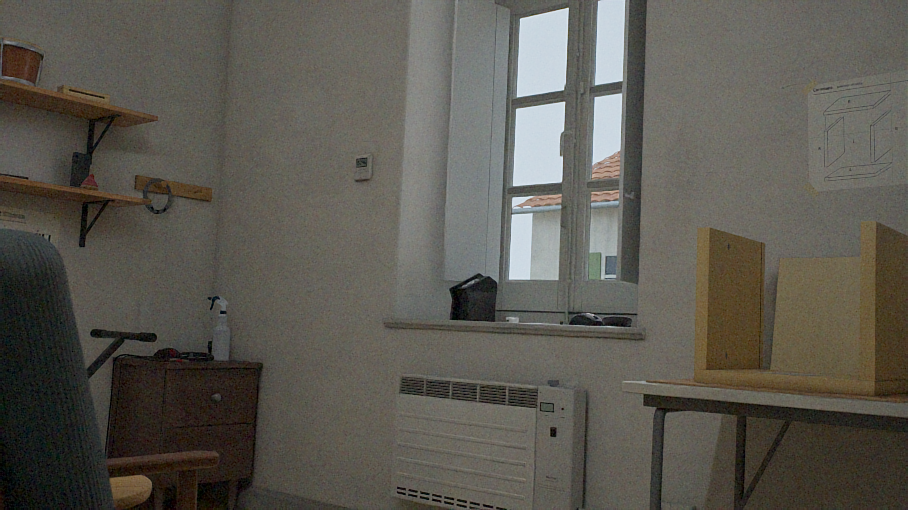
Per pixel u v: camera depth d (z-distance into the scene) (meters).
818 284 2.348
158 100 3.864
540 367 2.897
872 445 2.244
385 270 3.381
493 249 3.523
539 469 2.739
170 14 3.918
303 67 3.802
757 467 2.422
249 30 4.071
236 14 4.146
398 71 3.437
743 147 2.532
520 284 3.500
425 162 3.462
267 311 3.801
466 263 3.426
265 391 3.760
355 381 3.427
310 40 3.789
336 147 3.621
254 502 3.715
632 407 2.675
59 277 0.728
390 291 3.354
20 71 3.191
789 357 2.340
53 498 0.711
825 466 2.311
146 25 3.825
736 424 2.469
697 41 2.653
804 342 2.327
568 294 3.331
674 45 2.699
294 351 3.667
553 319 3.402
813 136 2.409
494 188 3.537
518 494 2.780
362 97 3.552
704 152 2.605
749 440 2.442
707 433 2.520
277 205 3.825
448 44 3.560
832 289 2.322
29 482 0.701
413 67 3.438
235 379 3.660
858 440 2.266
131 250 3.753
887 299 1.892
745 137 2.531
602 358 2.755
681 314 2.603
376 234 3.430
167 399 3.413
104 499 0.750
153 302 3.830
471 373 3.074
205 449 3.542
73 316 0.744
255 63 4.019
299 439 3.598
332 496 3.448
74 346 0.737
